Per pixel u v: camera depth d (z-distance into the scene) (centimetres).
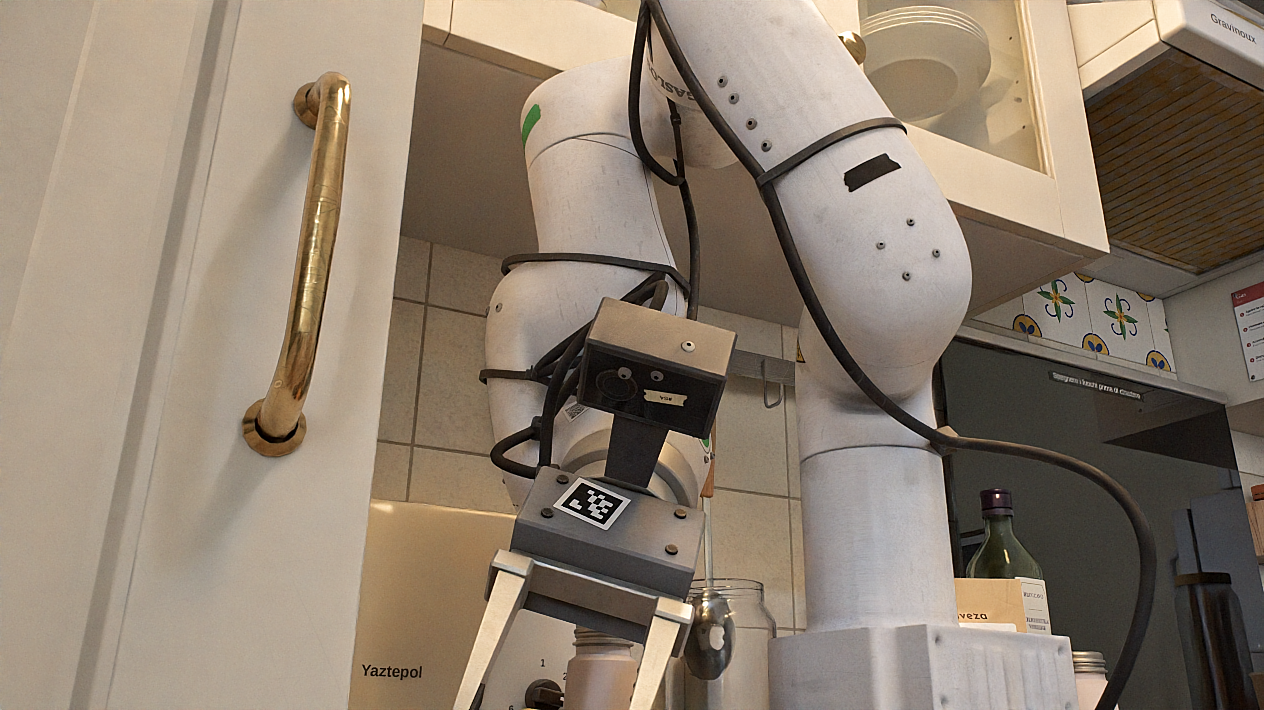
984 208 96.3
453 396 99.3
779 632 109.1
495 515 71.2
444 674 65.4
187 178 34.9
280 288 34.9
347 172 37.5
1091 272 155.8
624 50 80.1
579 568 45.8
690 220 65.3
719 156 64.9
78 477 30.7
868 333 48.0
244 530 31.9
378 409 35.2
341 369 35.0
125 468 31.3
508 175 90.7
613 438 47.8
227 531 31.6
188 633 30.2
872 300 46.9
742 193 93.3
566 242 58.5
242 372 33.4
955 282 47.0
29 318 31.0
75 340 31.7
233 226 34.8
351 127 38.2
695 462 53.2
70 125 33.4
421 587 66.5
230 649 30.6
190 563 30.8
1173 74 110.0
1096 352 152.7
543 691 65.9
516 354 58.2
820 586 52.2
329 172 32.2
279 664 31.1
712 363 44.1
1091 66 111.3
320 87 34.3
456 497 96.2
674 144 64.5
